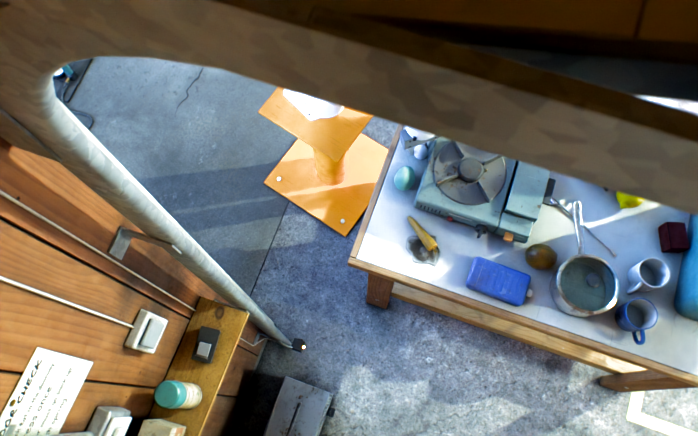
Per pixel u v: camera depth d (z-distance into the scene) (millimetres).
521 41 264
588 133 230
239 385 2219
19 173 675
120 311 1041
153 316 1139
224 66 286
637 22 242
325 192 2665
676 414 2337
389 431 2353
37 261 761
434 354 2440
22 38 364
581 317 1632
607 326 1622
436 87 238
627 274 1665
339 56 242
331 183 2652
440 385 2401
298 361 2449
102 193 744
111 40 322
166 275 1191
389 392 2399
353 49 233
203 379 1371
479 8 269
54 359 876
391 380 2413
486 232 1667
